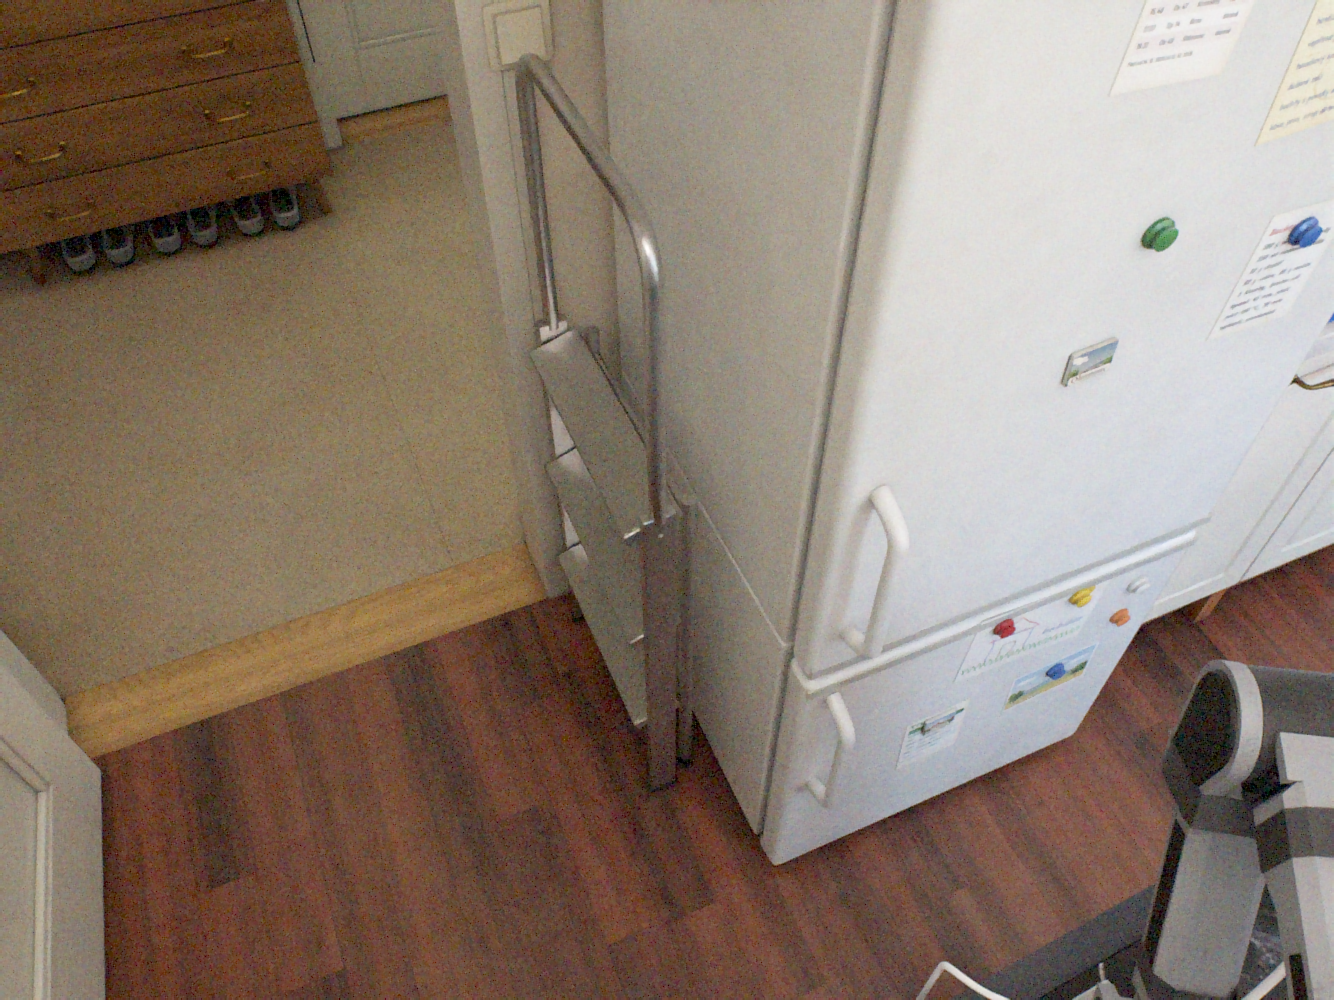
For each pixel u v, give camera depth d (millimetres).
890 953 1711
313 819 1856
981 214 804
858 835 1834
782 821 1613
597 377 1484
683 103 1078
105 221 2660
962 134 737
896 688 1407
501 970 1698
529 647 2073
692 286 1224
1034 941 1722
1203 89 804
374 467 2366
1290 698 525
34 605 2140
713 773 1906
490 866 1803
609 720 1973
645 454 1391
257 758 1929
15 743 1597
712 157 1052
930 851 1815
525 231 1480
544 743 1945
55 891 1595
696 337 1267
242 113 2566
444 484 2334
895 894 1770
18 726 1623
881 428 956
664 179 1199
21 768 1608
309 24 2874
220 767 1919
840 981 1685
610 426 1432
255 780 1902
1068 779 1896
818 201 876
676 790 1887
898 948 1716
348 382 2535
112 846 1828
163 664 2053
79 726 1967
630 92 1213
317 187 2879
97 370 2565
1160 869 640
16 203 2543
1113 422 1122
